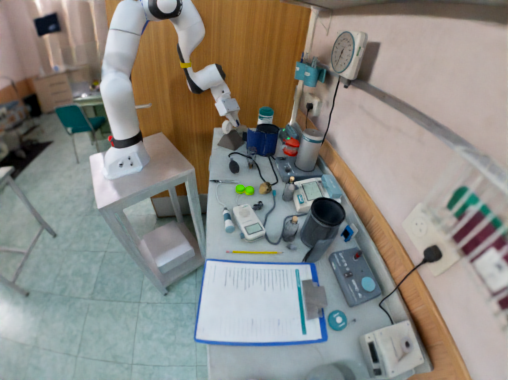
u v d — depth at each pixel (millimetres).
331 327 416
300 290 493
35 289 923
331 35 728
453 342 267
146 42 779
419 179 413
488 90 220
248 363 352
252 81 1080
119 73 509
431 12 284
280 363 357
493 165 215
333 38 718
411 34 358
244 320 422
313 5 657
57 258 1154
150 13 454
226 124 1059
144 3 431
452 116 307
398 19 382
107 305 1025
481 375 187
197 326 395
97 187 637
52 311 868
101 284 1117
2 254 993
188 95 1042
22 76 2725
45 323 795
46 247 1189
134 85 907
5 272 906
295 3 703
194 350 950
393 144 493
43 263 1084
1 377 443
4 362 508
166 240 1222
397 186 488
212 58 935
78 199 1643
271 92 1155
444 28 269
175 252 1169
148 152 841
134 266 1278
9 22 1882
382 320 436
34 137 2508
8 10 1716
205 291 463
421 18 315
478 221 173
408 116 395
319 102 885
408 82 408
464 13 214
